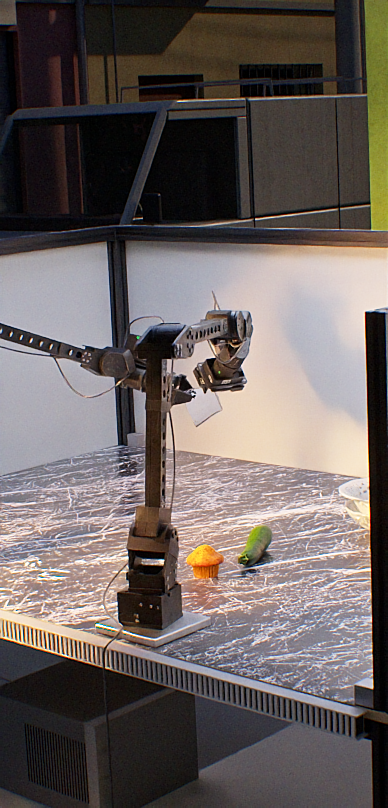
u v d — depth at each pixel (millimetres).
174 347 2936
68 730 3629
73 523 3763
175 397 3553
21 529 3730
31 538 3645
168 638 2876
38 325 4362
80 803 3646
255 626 2946
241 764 3930
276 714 2613
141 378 3598
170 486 4092
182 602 3113
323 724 2544
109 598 3161
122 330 4559
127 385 3617
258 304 4229
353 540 3499
